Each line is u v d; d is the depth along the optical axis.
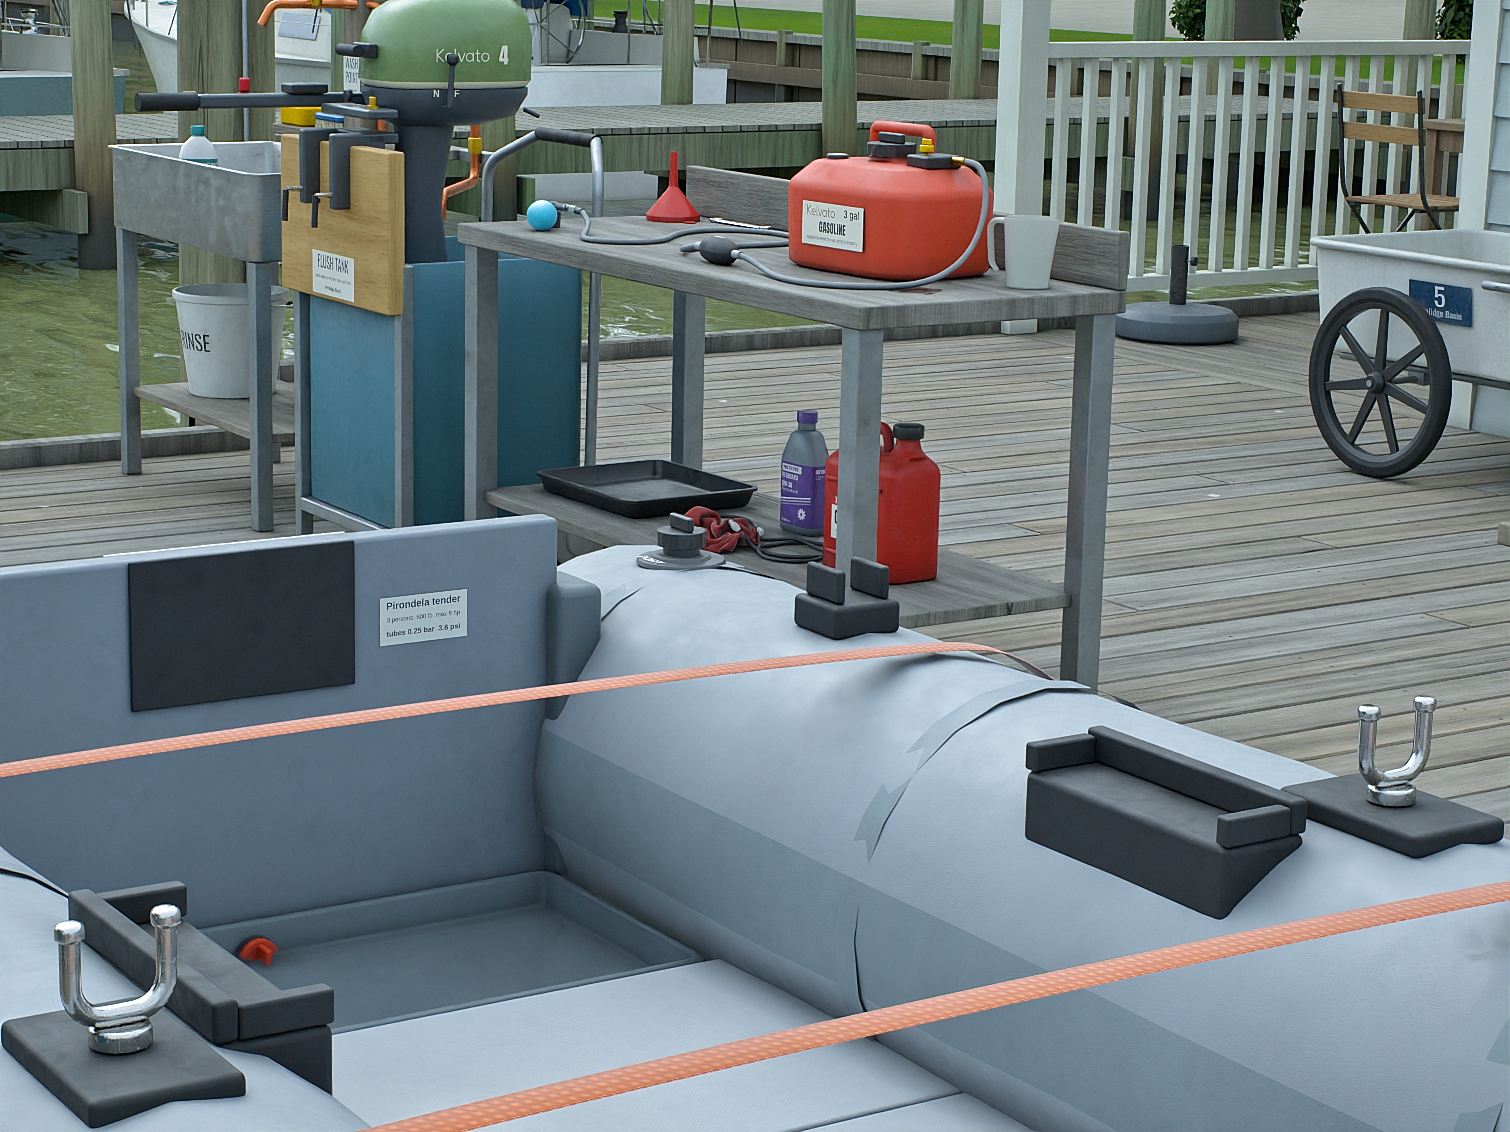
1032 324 10.581
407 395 6.192
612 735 3.109
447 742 3.164
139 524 7.016
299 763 3.073
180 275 9.150
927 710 2.811
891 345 10.205
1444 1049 2.177
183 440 7.893
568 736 3.177
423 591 3.114
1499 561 6.943
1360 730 2.410
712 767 2.961
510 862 3.235
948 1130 2.578
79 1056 1.843
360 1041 2.749
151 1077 1.813
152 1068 1.826
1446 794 5.069
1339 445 8.041
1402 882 2.336
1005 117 10.435
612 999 2.870
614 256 5.519
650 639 3.157
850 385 4.940
